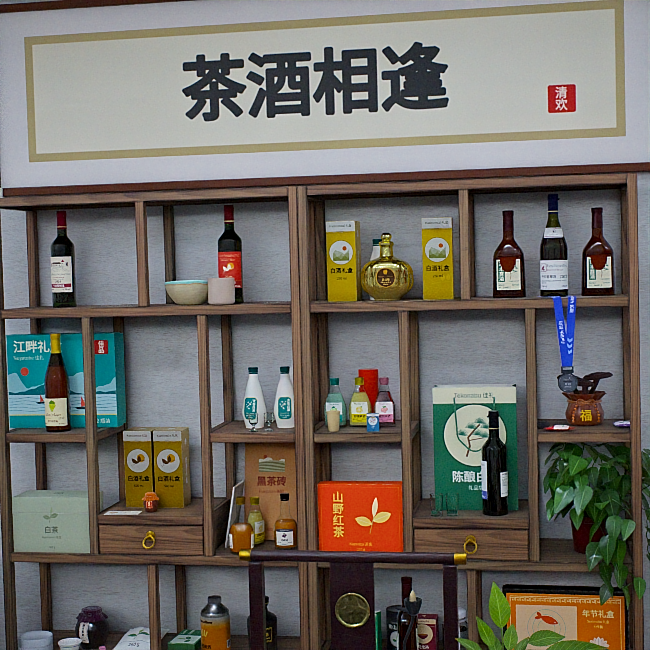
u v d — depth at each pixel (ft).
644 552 12.149
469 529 11.432
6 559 12.256
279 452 12.561
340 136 12.411
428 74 12.223
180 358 12.886
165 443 12.301
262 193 11.604
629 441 11.126
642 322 12.036
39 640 12.305
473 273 12.178
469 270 11.297
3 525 12.243
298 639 12.676
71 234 13.027
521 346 12.256
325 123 12.431
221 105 12.611
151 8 12.689
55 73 12.908
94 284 13.011
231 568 12.909
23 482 13.271
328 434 11.614
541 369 12.233
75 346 12.482
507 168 12.092
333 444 12.646
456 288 12.339
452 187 11.287
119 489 12.950
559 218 12.124
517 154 12.112
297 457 11.676
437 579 12.529
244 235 12.695
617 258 12.046
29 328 13.166
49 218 13.061
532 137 12.076
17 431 12.353
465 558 10.138
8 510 12.227
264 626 10.517
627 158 11.929
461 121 12.190
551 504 11.345
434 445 11.853
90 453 12.041
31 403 12.589
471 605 11.456
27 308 12.428
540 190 12.023
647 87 11.861
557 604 11.589
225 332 12.657
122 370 12.689
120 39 12.763
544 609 11.617
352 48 12.343
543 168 12.030
